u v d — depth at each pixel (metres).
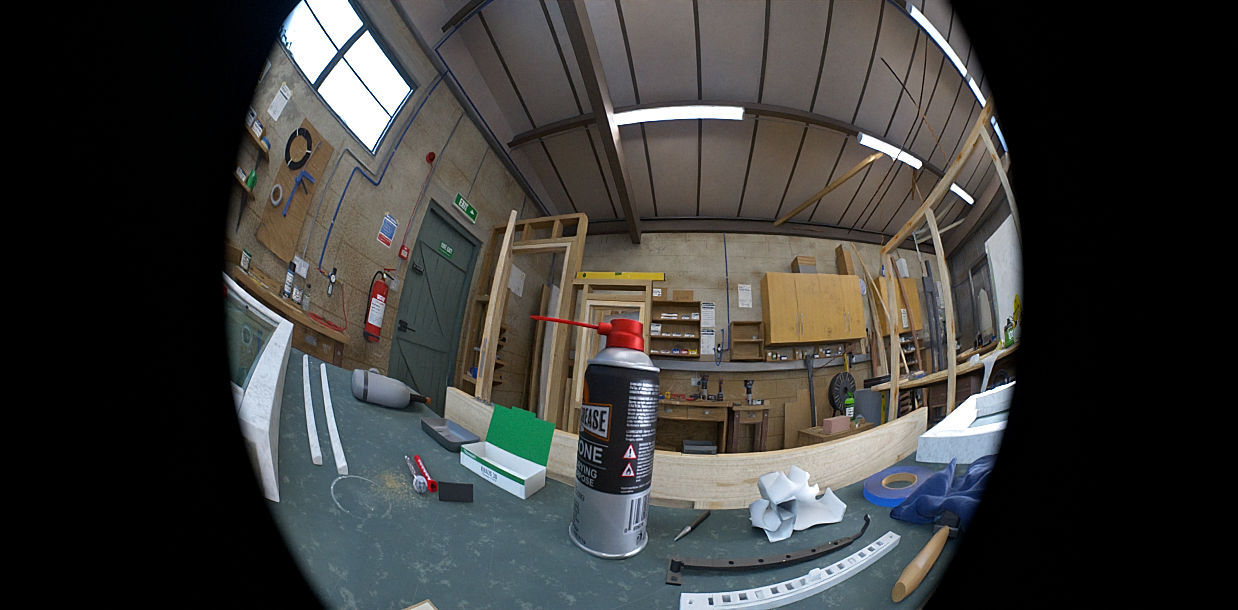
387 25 0.663
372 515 0.076
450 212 1.944
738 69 1.782
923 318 1.894
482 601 0.077
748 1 1.185
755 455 0.483
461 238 2.229
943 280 0.532
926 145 0.982
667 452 0.561
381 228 1.190
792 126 2.077
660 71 2.008
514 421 0.389
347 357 0.848
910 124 1.029
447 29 1.296
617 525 0.193
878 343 2.172
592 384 0.250
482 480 0.272
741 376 2.909
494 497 0.241
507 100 2.361
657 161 3.024
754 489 0.443
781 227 3.355
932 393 0.583
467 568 0.103
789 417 2.474
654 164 3.075
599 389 0.242
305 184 0.403
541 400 2.939
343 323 0.840
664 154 2.910
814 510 0.188
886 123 1.311
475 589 0.085
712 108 1.990
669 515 0.281
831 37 1.049
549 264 3.955
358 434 0.165
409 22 0.854
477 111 2.010
